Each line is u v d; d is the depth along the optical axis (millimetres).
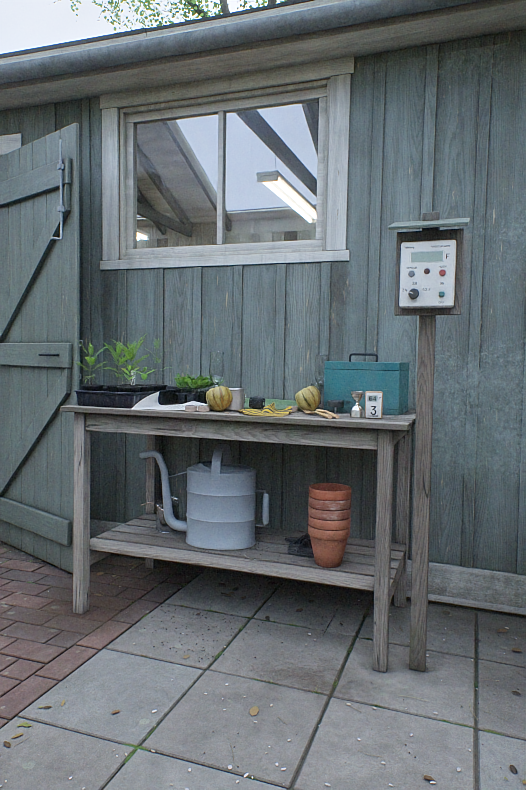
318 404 2224
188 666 1955
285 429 2016
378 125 2467
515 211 2317
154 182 5993
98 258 2957
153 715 1680
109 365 2962
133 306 2902
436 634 2205
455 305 1837
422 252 1818
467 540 2417
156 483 2815
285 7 2389
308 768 1477
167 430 2168
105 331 2961
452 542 2446
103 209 2925
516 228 2318
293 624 2260
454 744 1581
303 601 2473
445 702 1772
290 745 1560
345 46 2417
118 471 2961
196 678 1875
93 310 2979
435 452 2453
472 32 2309
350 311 2546
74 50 2731
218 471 2284
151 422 2189
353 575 2058
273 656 2017
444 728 1647
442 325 2423
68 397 2695
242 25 2354
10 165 2990
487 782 1448
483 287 2366
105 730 1612
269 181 3807
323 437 1972
